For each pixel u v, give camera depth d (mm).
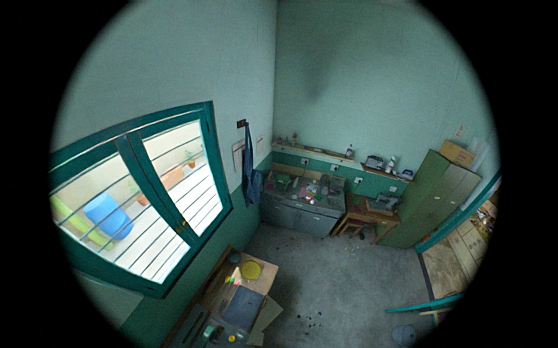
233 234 1304
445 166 713
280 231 2037
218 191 973
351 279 1281
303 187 1750
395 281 1083
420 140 994
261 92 1150
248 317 660
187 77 437
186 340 405
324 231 1721
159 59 283
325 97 1256
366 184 1621
